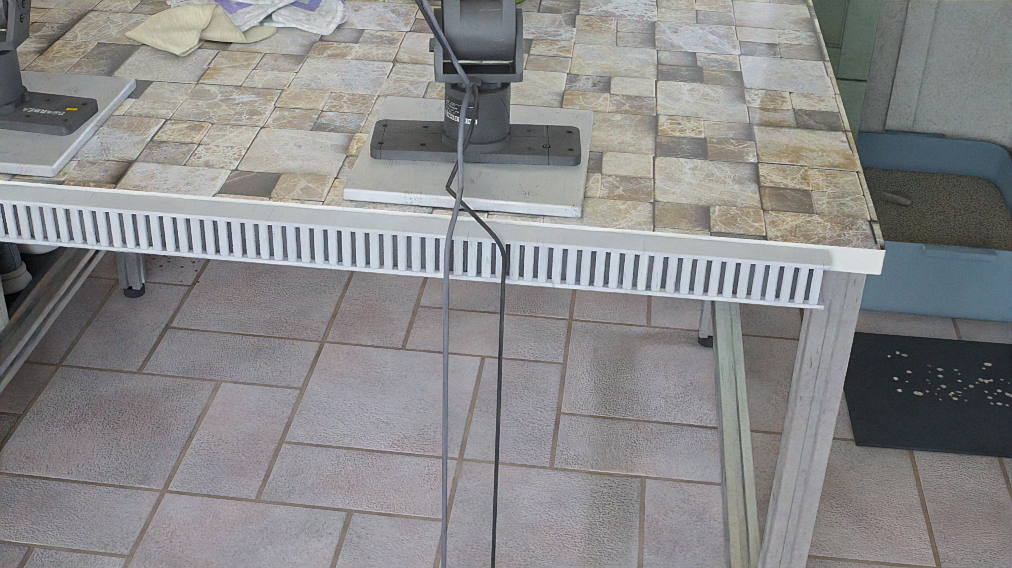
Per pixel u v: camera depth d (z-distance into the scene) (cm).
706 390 234.4
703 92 141.0
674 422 226.2
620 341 247.2
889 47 289.7
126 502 203.2
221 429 220.0
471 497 207.2
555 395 231.6
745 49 152.8
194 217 114.2
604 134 130.7
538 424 224.2
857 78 230.9
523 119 130.4
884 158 297.4
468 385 233.3
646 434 222.7
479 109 119.1
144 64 142.8
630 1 166.1
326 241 114.5
